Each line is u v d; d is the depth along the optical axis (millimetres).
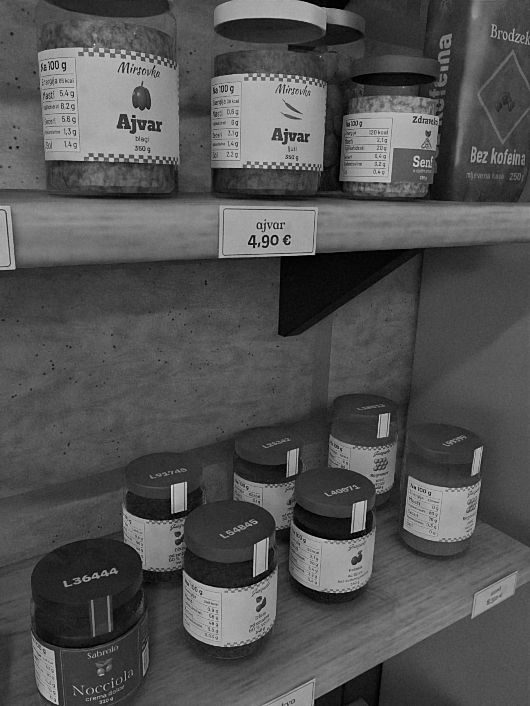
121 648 382
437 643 804
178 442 626
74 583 381
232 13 352
